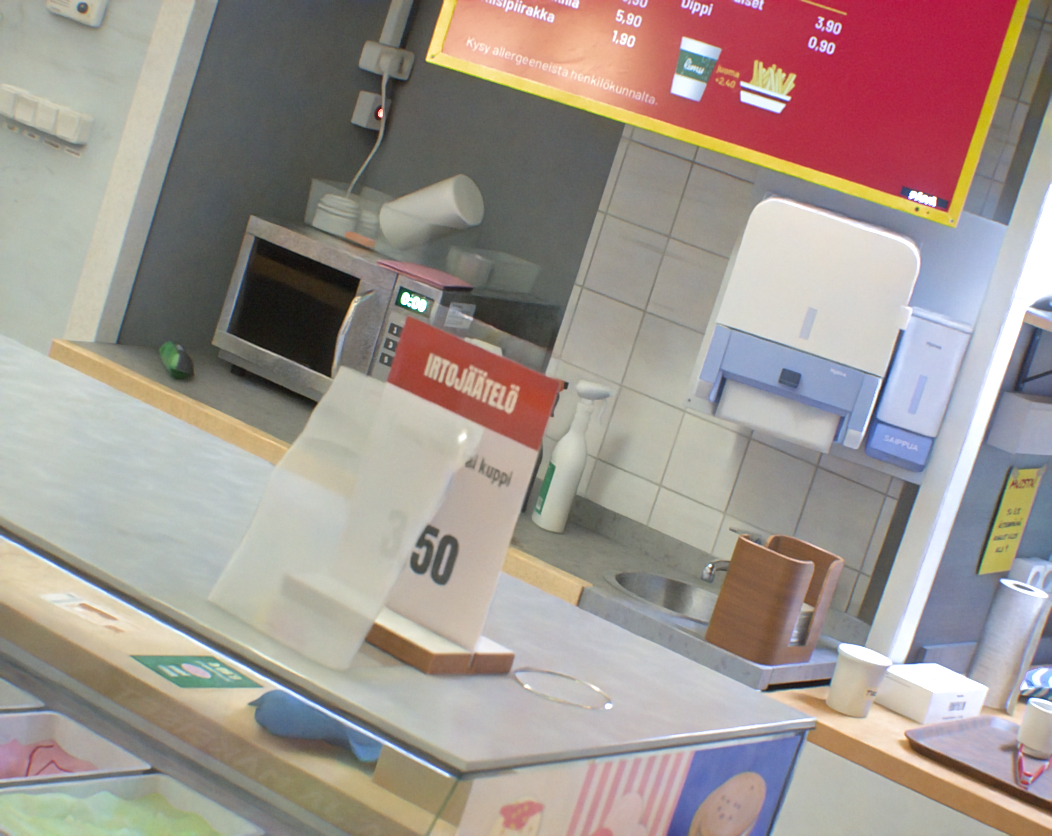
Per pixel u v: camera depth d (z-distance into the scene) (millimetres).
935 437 4843
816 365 4631
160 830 3201
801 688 4707
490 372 2614
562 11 4619
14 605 3556
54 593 3671
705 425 5127
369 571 2695
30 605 3579
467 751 2357
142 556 2660
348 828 3225
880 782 4404
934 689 4677
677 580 5017
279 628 2559
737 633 4576
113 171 5557
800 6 4606
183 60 5487
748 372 4650
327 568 2848
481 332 5502
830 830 4452
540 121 5859
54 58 5679
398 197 5701
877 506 4922
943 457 4748
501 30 4627
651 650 2934
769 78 4628
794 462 5020
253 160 5790
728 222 5112
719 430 5110
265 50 5694
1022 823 4262
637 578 4982
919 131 4636
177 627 2583
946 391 4727
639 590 4992
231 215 5796
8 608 3545
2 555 3773
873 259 4595
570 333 5300
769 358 4641
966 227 4788
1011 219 4689
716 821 2762
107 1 5592
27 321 5694
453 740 2376
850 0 4602
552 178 5837
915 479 4858
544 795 2460
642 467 5200
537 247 5853
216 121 5652
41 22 5705
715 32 4618
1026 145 4779
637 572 4979
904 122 4634
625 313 5232
